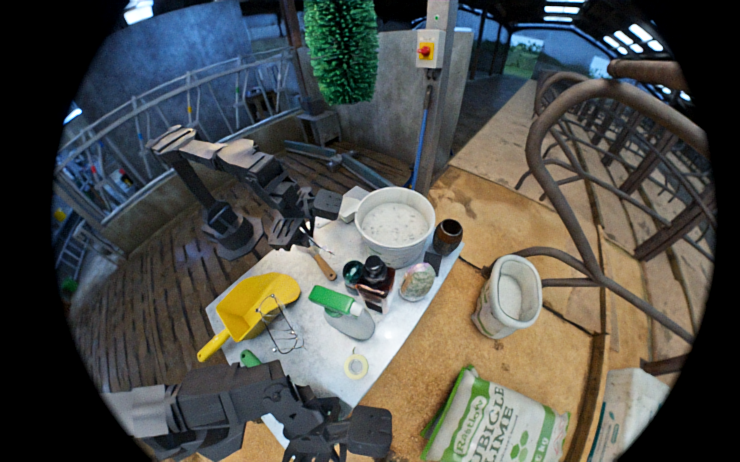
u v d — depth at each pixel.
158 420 0.062
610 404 0.408
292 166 2.481
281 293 0.472
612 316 0.790
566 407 0.531
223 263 1.428
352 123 2.561
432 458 0.418
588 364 0.639
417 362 0.794
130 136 1.949
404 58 1.498
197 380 0.111
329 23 0.726
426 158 1.060
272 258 0.553
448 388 0.701
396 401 0.679
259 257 1.482
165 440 0.115
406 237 0.476
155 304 1.100
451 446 0.418
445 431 0.477
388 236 0.475
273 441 0.527
